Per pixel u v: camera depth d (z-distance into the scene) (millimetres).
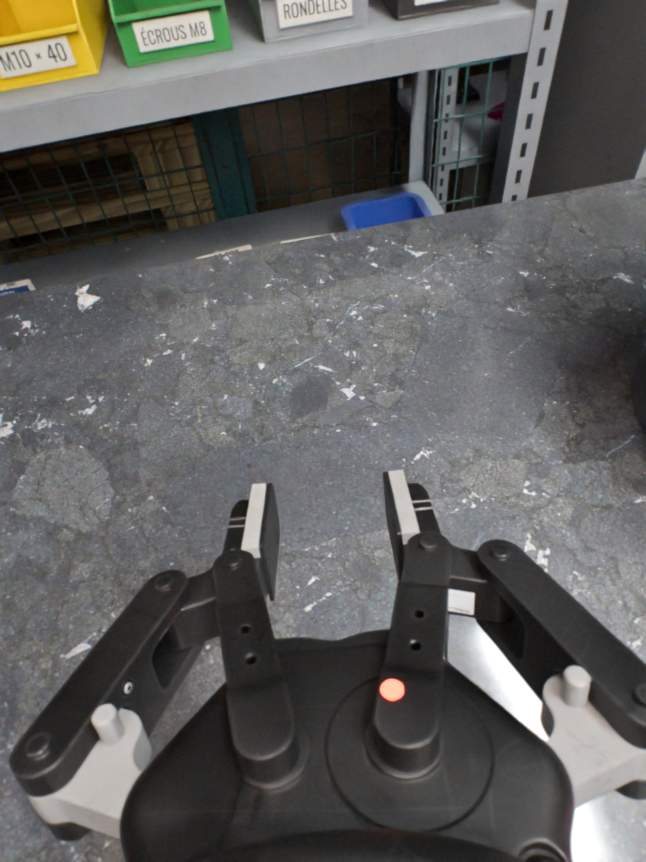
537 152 1065
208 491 500
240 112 2796
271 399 560
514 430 509
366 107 2693
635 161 808
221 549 464
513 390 537
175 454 529
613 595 410
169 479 512
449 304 620
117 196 1206
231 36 671
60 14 743
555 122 984
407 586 133
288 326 623
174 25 614
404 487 180
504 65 2841
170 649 155
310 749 105
